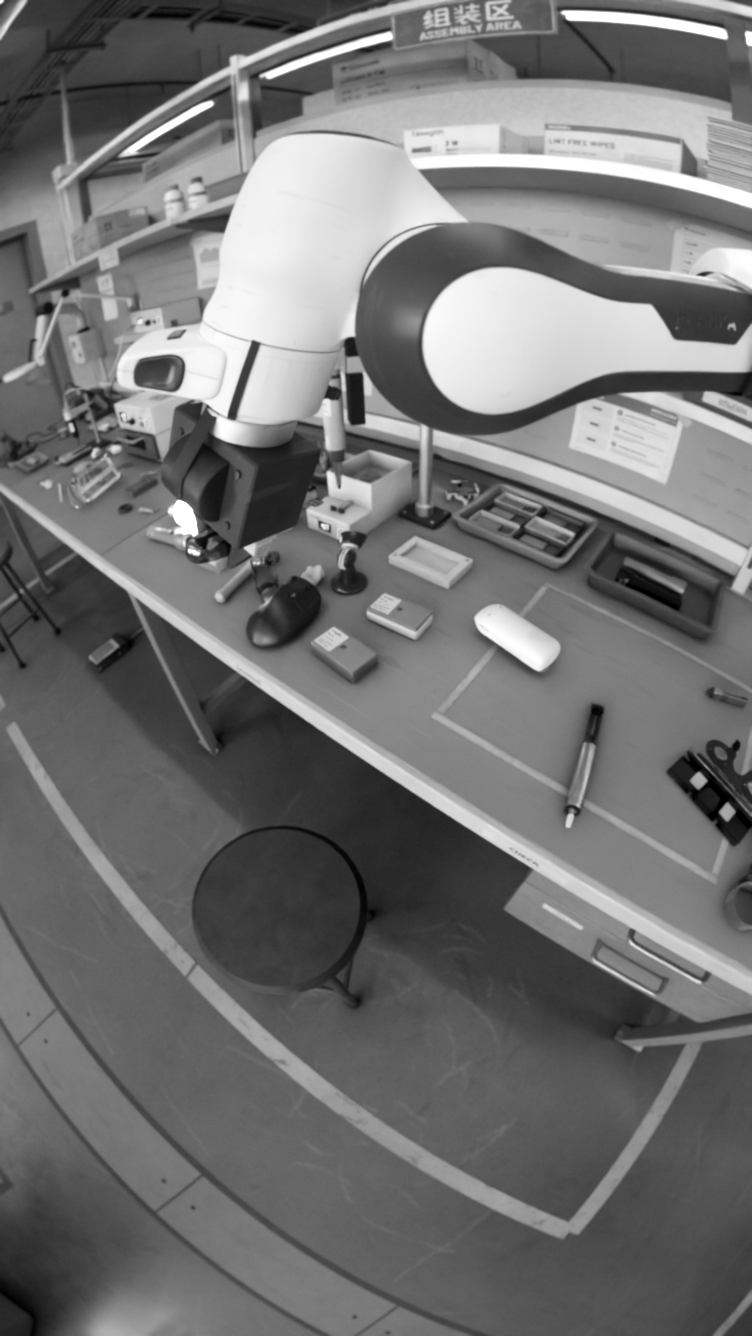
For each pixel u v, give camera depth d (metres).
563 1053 0.904
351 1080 0.900
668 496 0.798
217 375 0.230
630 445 0.785
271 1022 0.998
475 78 0.498
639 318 0.149
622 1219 0.552
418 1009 1.015
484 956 1.094
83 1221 0.537
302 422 1.436
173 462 0.284
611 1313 0.321
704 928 0.419
